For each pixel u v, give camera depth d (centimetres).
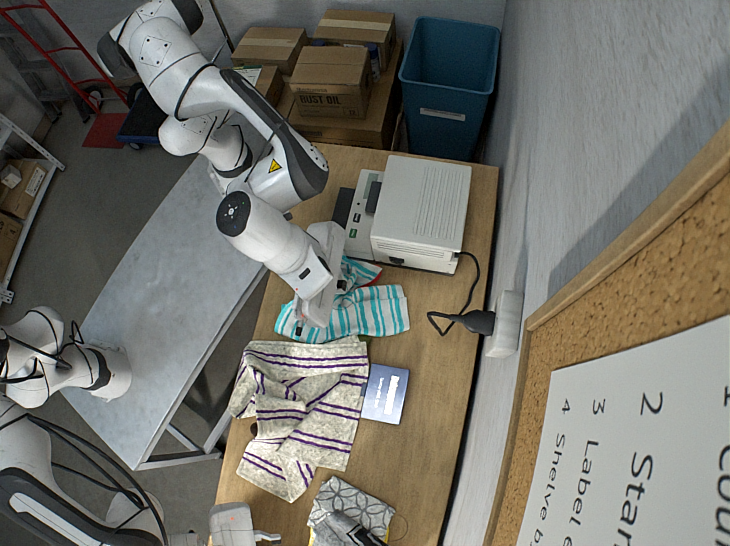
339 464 80.6
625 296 21.3
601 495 17.5
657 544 11.6
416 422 82.9
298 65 146.8
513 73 105.6
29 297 195.5
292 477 79.3
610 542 14.8
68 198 216.3
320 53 148.3
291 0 168.5
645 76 23.7
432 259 84.9
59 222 210.9
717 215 13.0
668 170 20.3
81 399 107.3
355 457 81.3
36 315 76.6
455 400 83.8
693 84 17.3
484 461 58.8
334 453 81.3
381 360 87.9
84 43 204.8
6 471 39.8
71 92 214.9
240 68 164.4
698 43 16.6
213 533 56.8
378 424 83.3
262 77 161.3
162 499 155.4
